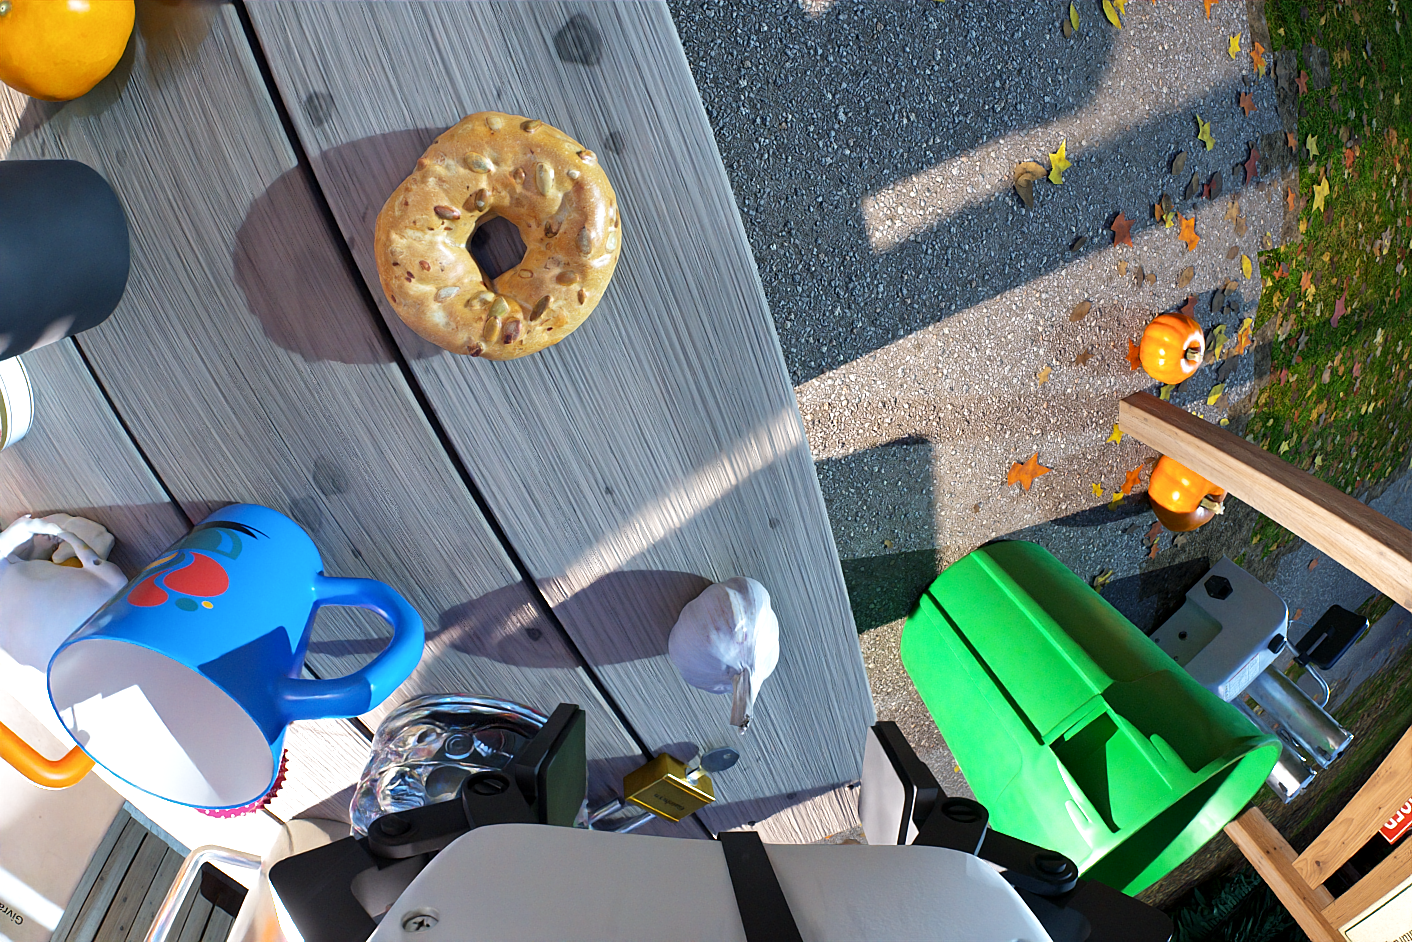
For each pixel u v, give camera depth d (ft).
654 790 1.065
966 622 4.028
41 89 0.338
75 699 0.435
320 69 0.506
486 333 0.600
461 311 0.592
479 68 0.546
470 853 0.252
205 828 1.070
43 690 0.658
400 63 0.524
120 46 0.390
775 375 0.776
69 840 2.594
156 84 0.457
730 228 0.678
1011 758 3.175
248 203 0.555
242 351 0.633
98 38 0.351
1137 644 3.201
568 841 0.274
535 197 0.553
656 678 0.998
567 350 0.716
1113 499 4.553
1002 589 4.000
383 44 0.510
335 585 0.726
